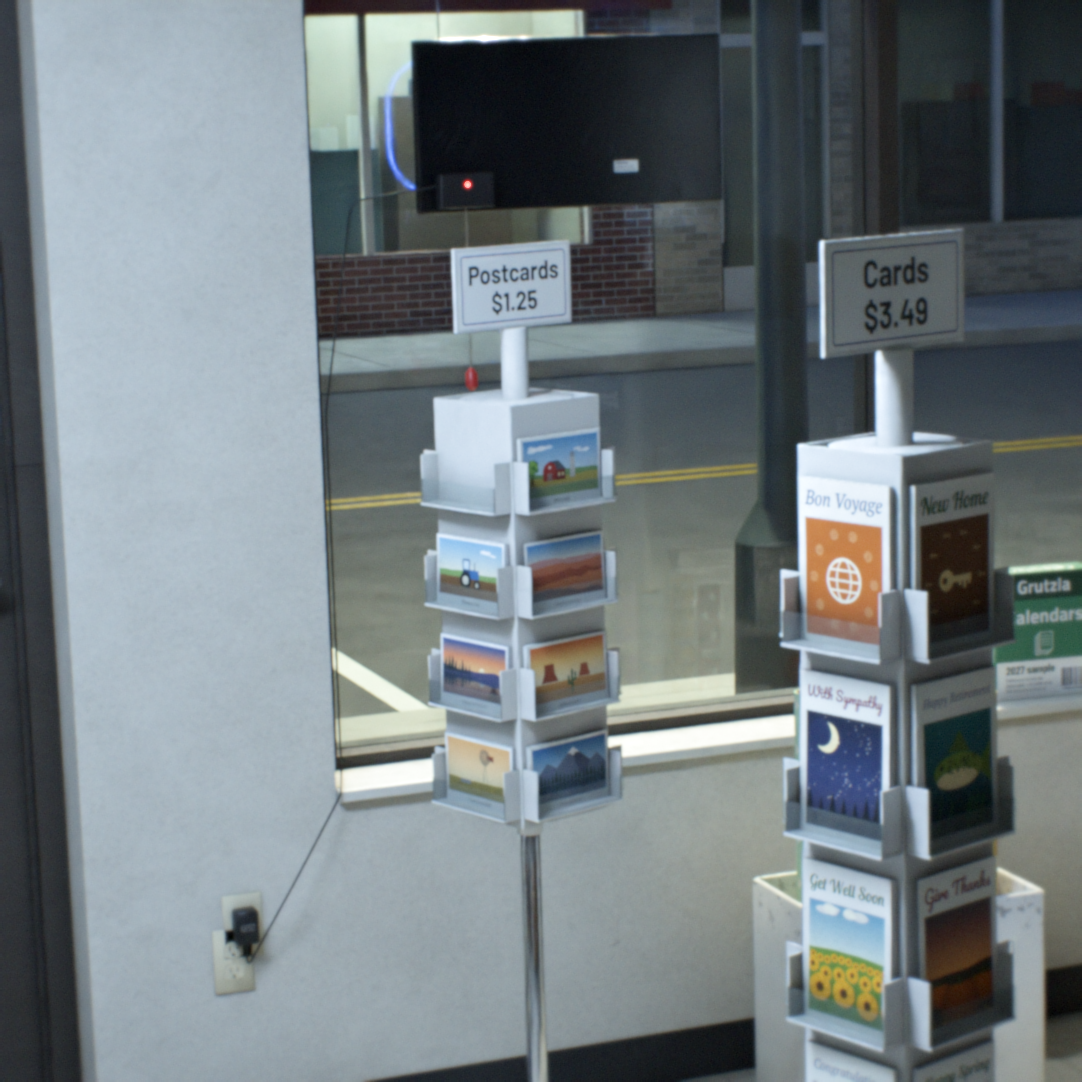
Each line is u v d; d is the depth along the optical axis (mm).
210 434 4571
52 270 4435
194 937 4691
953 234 2907
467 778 4008
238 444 4591
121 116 4439
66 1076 4786
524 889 4068
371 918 4805
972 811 2900
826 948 2944
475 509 3882
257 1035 4760
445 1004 4882
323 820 4746
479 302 3886
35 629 4649
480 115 4711
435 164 4695
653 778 4966
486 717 3916
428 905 4841
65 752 4670
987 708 2902
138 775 4613
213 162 4505
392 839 4798
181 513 4573
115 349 4492
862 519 2824
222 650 4634
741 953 5086
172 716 4619
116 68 4425
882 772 2845
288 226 4567
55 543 4586
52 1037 4766
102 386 4493
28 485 4609
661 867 4999
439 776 4042
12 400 4578
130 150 4453
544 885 4918
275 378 4598
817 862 2939
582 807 3975
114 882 4625
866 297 2826
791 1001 2973
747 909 5077
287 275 4579
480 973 4898
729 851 5045
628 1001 5014
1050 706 5229
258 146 4529
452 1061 4903
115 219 4460
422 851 4822
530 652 3898
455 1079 4906
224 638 4632
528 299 3947
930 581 2821
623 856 4967
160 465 4548
